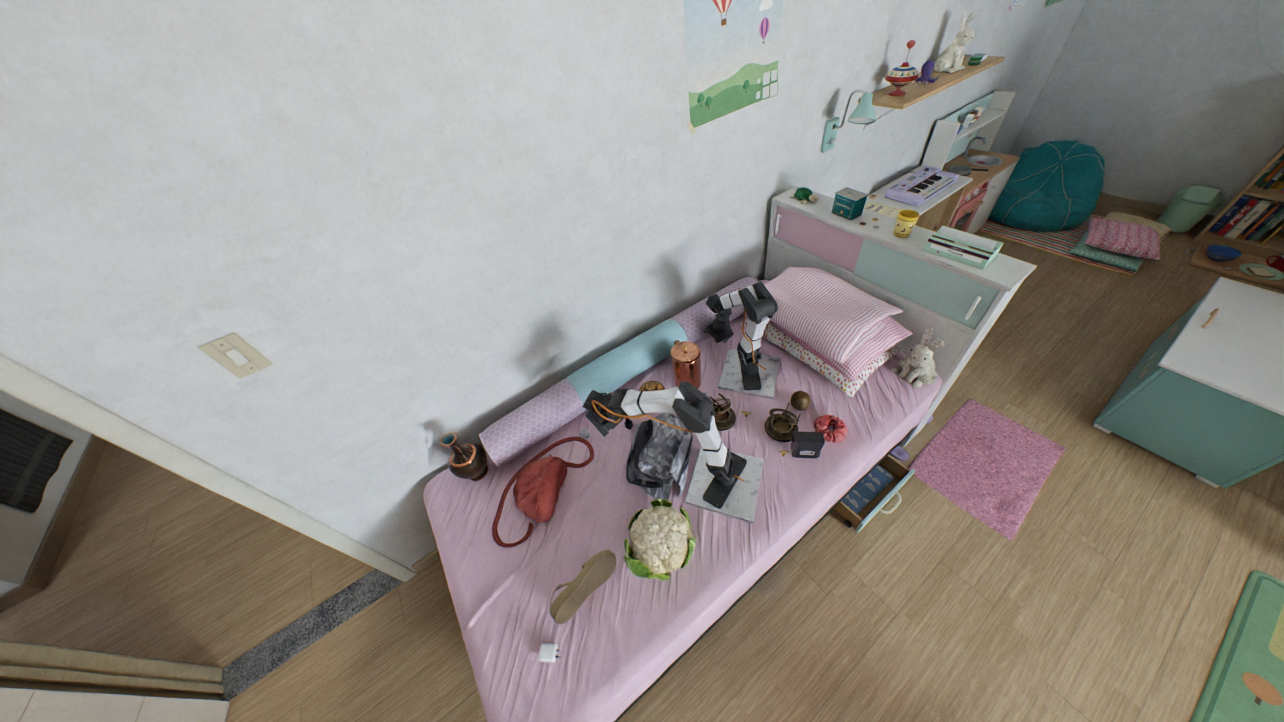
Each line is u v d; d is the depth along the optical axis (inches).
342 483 52.56
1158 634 53.19
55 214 27.86
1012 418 77.47
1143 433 68.35
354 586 70.26
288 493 48.87
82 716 45.57
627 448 58.49
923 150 99.35
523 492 51.60
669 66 48.61
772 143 66.32
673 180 58.23
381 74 33.87
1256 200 95.89
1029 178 122.01
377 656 62.47
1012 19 91.01
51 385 31.82
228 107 29.89
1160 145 110.71
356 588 69.98
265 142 31.98
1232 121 99.87
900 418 56.86
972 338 55.21
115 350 33.25
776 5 52.81
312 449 47.71
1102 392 79.00
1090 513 64.28
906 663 54.25
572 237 53.32
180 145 29.51
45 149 26.26
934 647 55.06
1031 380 82.90
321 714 58.20
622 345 66.97
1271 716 46.88
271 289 37.23
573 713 38.51
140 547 81.04
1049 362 85.47
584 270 57.38
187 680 58.36
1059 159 117.10
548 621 44.18
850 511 65.15
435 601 67.05
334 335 42.50
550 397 60.11
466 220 44.20
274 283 37.13
